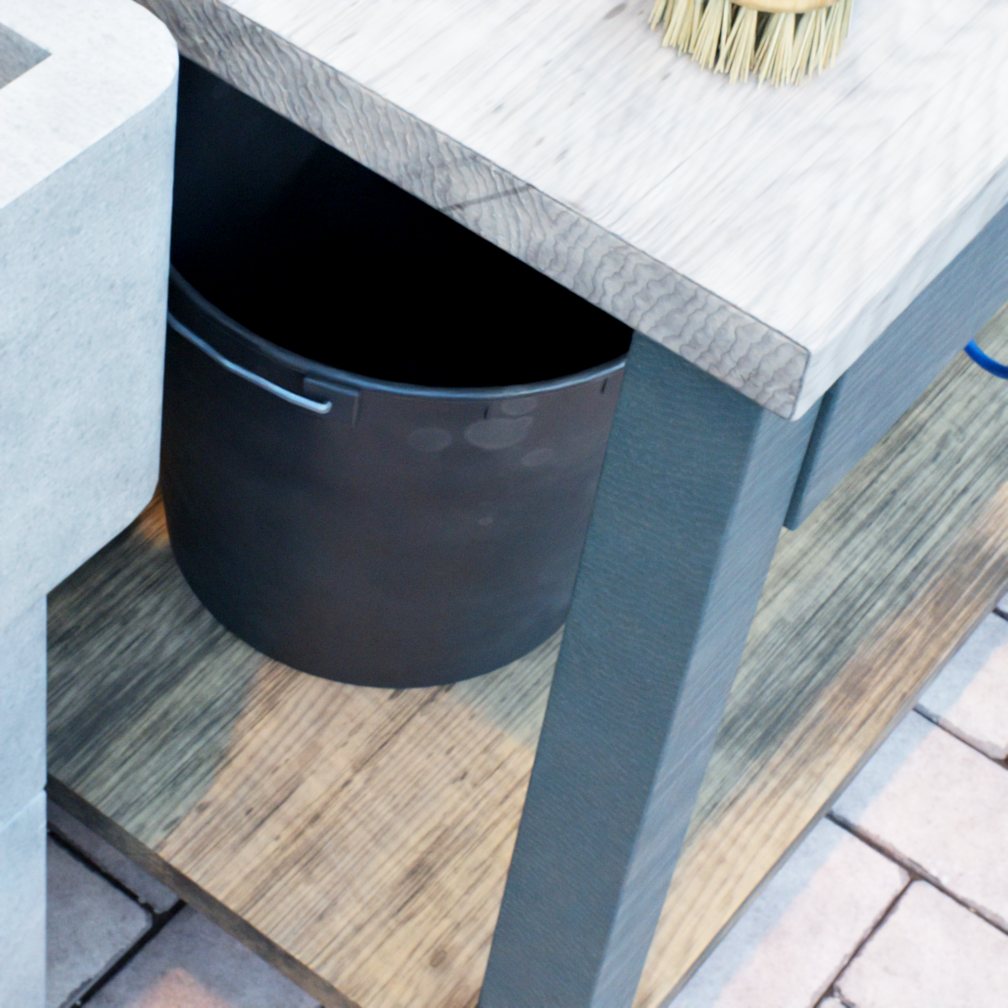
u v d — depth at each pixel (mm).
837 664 1377
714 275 788
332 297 1456
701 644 909
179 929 1499
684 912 1263
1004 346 1553
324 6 855
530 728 1327
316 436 1173
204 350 1152
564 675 960
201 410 1217
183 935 1497
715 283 786
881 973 1530
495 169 814
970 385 1528
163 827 1264
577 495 1238
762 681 1363
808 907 1554
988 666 1694
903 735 1648
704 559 874
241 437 1204
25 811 1080
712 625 908
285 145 1372
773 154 829
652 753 952
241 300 1419
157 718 1307
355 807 1283
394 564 1240
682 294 793
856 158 832
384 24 852
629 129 829
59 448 851
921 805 1613
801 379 782
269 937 1230
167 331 1203
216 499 1262
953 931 1555
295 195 1398
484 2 865
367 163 851
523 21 860
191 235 1350
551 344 1441
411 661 1312
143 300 845
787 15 832
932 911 1563
